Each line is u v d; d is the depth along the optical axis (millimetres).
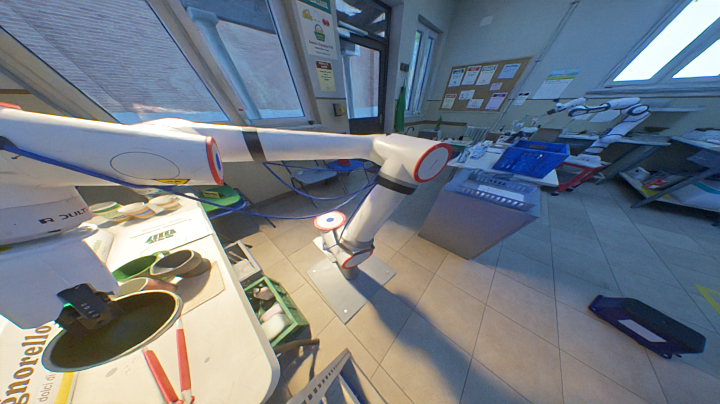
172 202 724
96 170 126
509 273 1091
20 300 124
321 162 2129
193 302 396
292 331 743
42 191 126
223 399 267
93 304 154
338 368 471
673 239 1357
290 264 1159
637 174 2032
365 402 574
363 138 372
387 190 352
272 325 701
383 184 341
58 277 136
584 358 727
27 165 108
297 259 1196
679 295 963
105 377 289
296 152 294
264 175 1673
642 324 740
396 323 845
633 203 1844
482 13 2207
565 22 1877
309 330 821
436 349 755
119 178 137
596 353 741
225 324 358
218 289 423
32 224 124
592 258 1194
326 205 1831
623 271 1101
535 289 997
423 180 342
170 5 863
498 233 869
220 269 477
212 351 319
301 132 296
